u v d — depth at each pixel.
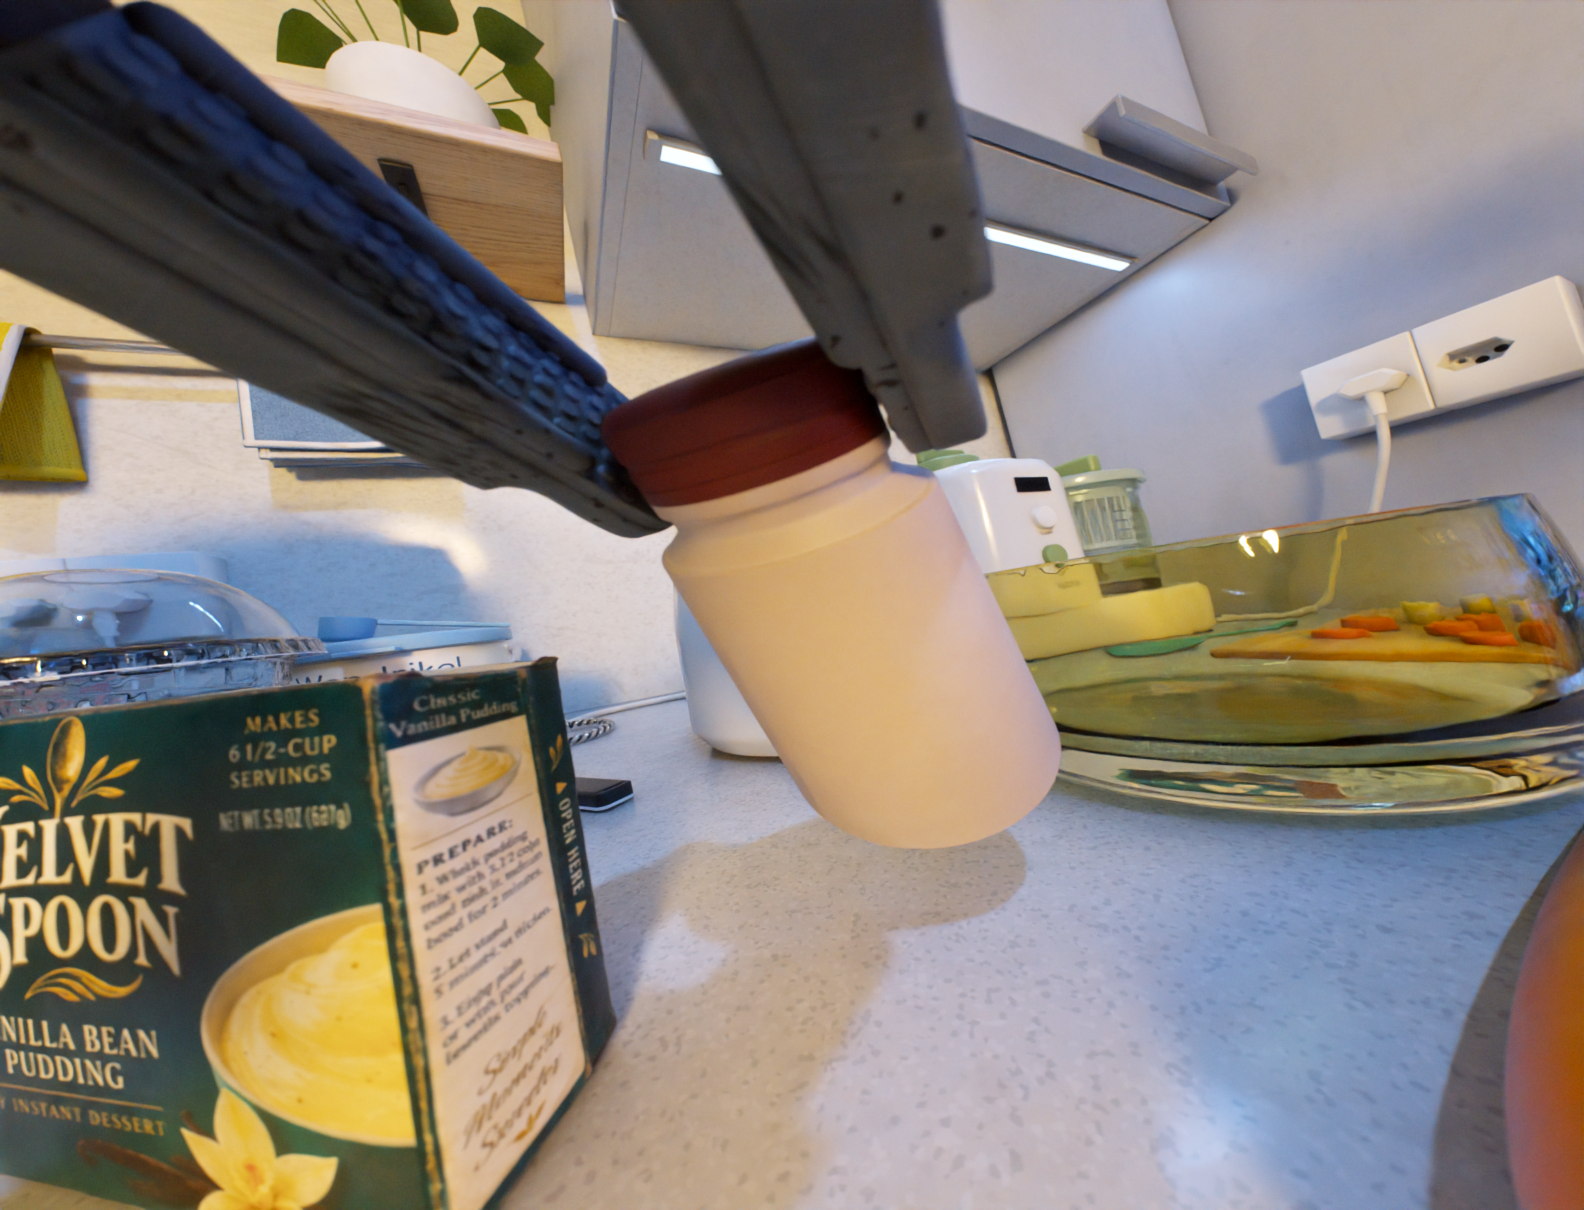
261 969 0.063
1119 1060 0.072
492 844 0.072
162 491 0.420
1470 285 0.400
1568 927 0.065
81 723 0.077
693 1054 0.083
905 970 0.095
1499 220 0.384
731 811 0.187
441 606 0.484
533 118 0.603
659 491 0.066
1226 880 0.109
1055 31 0.436
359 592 0.461
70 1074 0.072
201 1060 0.065
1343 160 0.447
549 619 0.519
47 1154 0.074
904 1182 0.061
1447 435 0.423
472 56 0.455
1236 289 0.528
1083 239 0.535
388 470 0.485
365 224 0.053
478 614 0.495
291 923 0.063
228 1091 0.064
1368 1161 0.057
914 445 0.067
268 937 0.063
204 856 0.066
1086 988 0.086
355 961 0.060
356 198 0.052
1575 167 0.353
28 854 0.076
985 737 0.084
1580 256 0.357
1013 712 0.087
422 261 0.058
